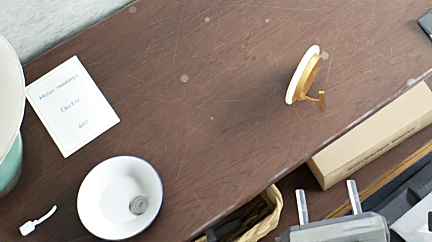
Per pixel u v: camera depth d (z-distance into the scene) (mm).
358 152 1547
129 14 1108
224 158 1005
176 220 965
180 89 1052
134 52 1078
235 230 1547
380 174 1645
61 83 1052
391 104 1599
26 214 965
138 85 1054
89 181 966
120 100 1043
